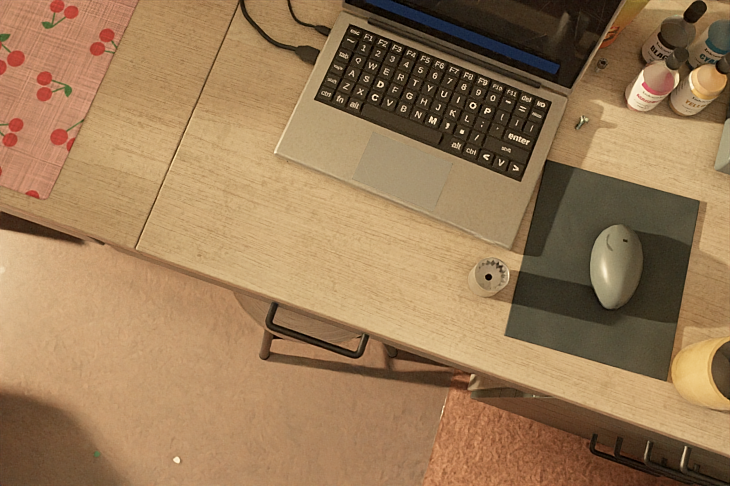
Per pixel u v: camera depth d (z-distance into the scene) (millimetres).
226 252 859
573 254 857
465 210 856
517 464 1514
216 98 903
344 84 890
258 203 873
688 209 870
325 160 869
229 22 928
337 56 898
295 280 852
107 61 912
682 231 864
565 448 1522
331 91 888
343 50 900
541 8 802
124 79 909
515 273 855
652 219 867
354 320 841
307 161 869
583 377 827
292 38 923
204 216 869
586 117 886
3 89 903
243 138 892
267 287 849
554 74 867
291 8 925
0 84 905
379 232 865
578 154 889
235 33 924
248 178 880
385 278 853
